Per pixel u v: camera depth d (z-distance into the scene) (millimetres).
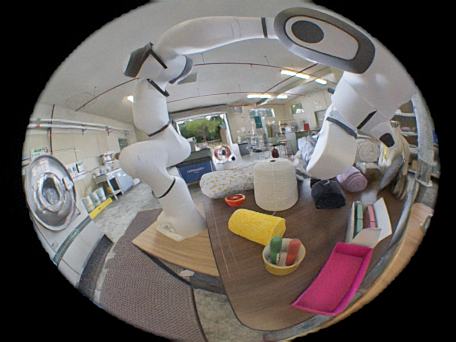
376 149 255
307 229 277
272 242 172
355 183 345
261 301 104
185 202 383
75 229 465
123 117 3939
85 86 877
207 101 5472
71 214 504
